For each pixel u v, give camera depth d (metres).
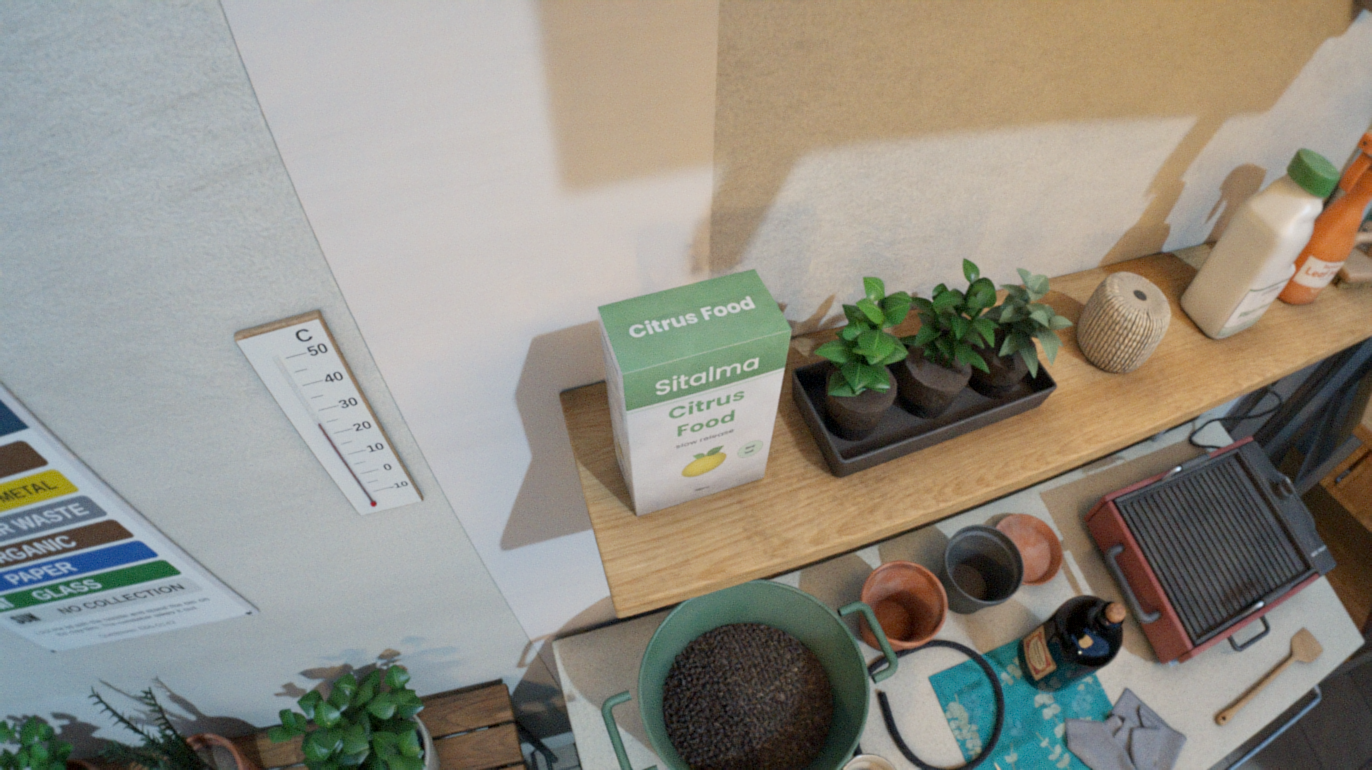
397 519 0.633
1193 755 0.816
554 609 0.906
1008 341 0.494
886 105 0.433
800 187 0.470
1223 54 0.469
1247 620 0.848
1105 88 0.470
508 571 0.781
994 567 0.982
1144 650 0.925
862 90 0.419
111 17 0.243
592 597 0.910
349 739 0.749
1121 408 0.547
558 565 0.805
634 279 0.492
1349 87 0.550
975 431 0.534
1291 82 0.519
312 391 0.462
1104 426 0.536
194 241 0.350
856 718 0.725
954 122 0.460
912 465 0.515
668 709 0.797
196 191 0.328
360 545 0.649
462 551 0.715
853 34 0.384
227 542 0.579
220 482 0.514
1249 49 0.471
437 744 0.985
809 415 0.520
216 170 0.324
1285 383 1.883
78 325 0.357
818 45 0.385
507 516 0.686
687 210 0.457
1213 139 0.556
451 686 1.048
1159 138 0.533
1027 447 0.524
